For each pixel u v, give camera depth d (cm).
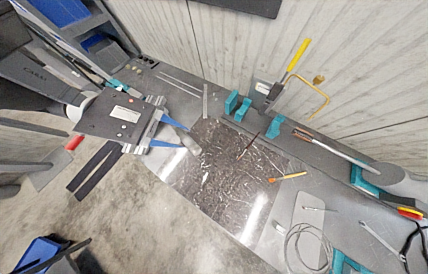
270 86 38.2
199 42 46.7
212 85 63.6
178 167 44.7
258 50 36.4
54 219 106.7
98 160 132.1
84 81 28.6
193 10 36.4
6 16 6.0
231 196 40.0
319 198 39.0
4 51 6.9
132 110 17.6
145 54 79.0
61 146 140.4
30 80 8.8
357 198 38.6
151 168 44.8
